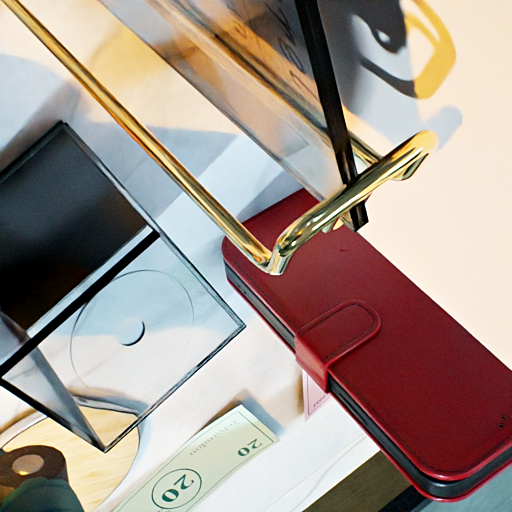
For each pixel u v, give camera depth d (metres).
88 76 0.245
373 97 0.228
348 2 0.207
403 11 0.189
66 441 0.477
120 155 0.398
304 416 0.607
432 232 0.255
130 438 0.507
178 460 0.563
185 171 0.218
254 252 0.198
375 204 0.279
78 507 0.213
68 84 0.362
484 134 0.191
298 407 0.608
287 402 0.597
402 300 0.425
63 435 0.473
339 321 0.417
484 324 0.264
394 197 0.261
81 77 0.246
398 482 2.317
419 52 0.194
